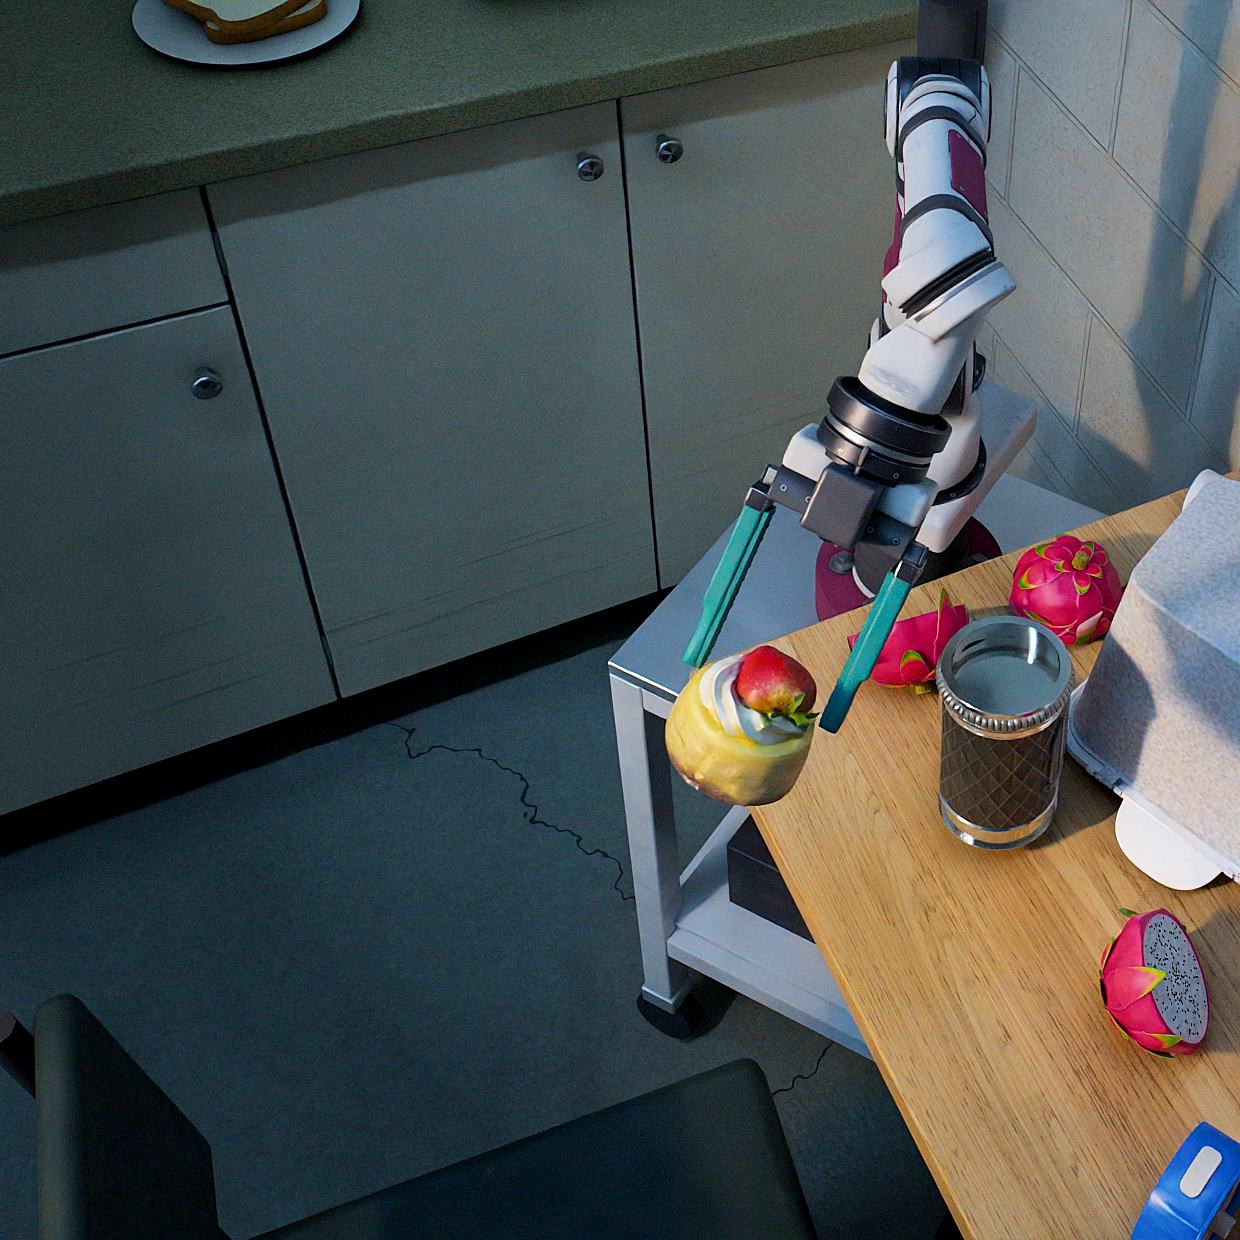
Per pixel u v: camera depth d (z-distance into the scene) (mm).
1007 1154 1168
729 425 2180
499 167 1791
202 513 1852
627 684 1570
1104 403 2066
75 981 1929
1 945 1949
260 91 1666
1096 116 1901
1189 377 1876
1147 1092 1211
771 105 1923
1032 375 2219
